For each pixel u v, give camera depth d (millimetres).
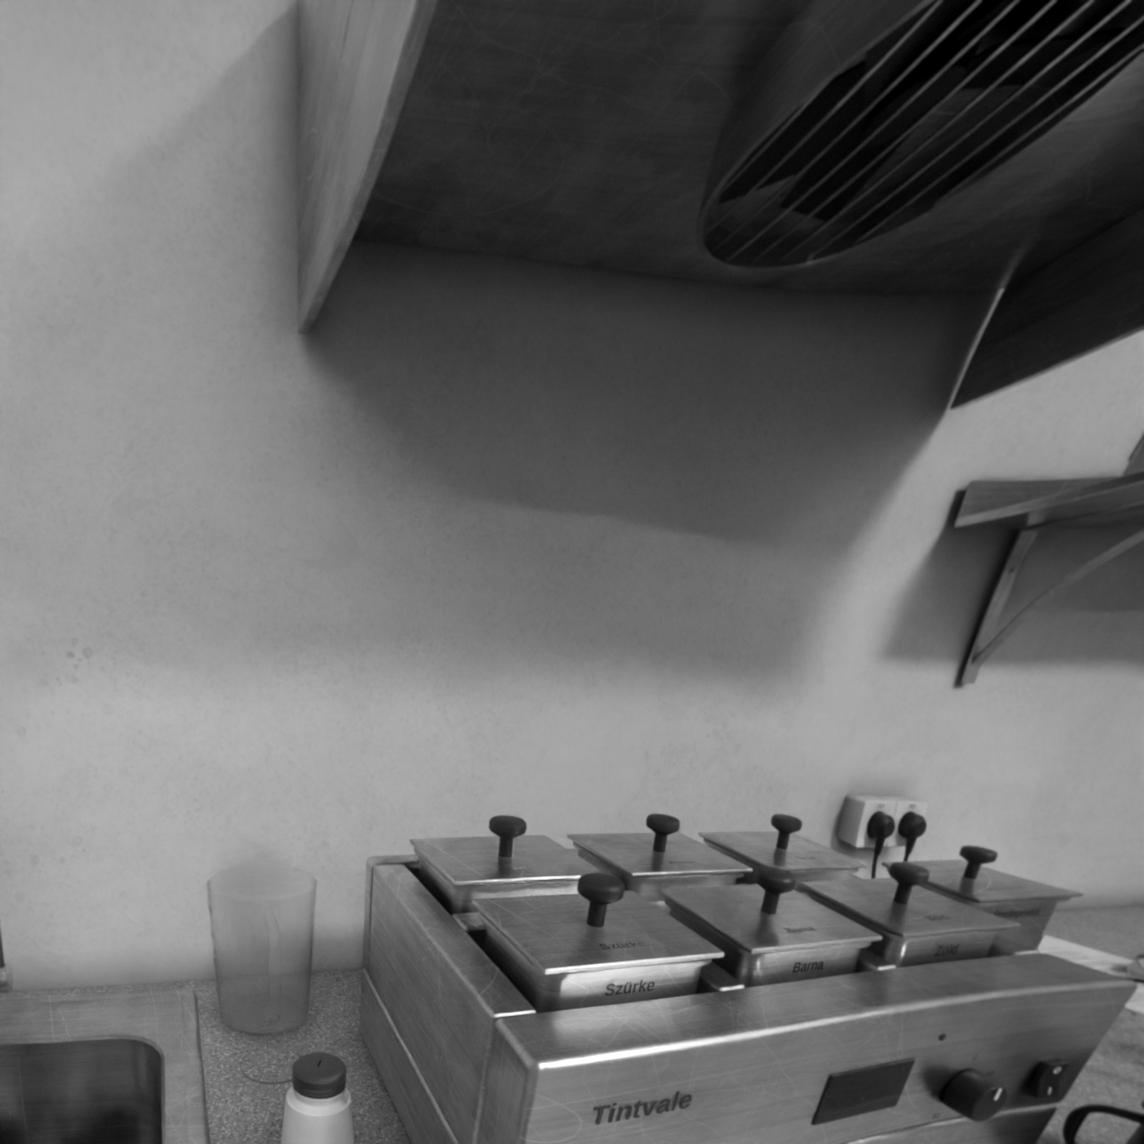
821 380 704
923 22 414
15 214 554
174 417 648
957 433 749
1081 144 540
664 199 533
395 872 651
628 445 710
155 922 853
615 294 645
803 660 838
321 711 788
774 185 527
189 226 576
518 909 504
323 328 630
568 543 748
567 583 766
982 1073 449
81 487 662
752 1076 402
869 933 460
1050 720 932
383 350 645
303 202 548
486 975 465
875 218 528
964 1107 433
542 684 809
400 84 325
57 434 637
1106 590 861
